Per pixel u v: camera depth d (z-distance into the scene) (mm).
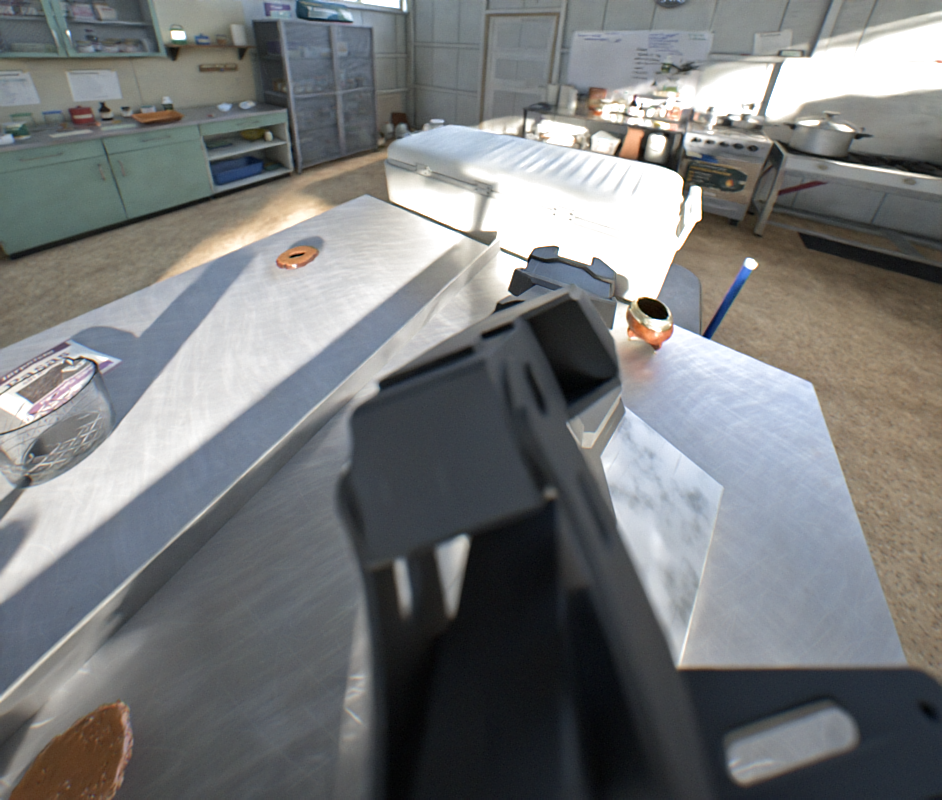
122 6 2216
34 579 353
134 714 286
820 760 71
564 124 3556
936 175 1838
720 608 351
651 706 55
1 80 1895
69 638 293
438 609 81
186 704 291
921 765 67
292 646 320
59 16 1838
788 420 535
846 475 1003
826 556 391
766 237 2295
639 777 50
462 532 71
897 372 1340
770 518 421
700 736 79
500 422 79
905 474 1011
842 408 1194
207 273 814
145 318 680
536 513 88
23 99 1973
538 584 73
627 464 461
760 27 2495
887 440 1099
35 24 1945
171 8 2426
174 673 305
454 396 85
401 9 4253
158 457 459
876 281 1883
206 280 791
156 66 2427
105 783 251
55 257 1826
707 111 2567
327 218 1083
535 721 55
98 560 368
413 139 1238
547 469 75
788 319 1588
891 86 2159
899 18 2114
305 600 347
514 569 77
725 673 86
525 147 1190
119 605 321
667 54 2817
